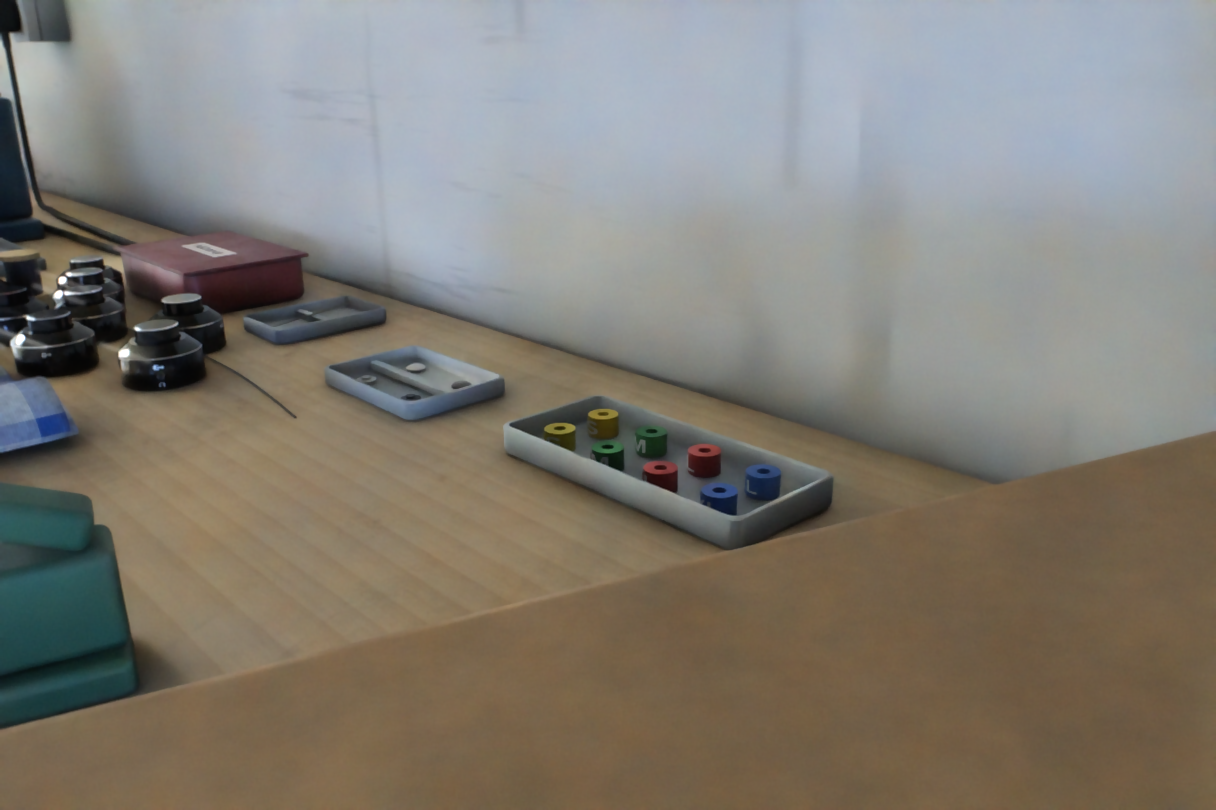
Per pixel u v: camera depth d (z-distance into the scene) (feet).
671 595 0.337
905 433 1.773
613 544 1.456
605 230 2.206
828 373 1.863
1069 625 0.316
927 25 1.569
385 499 1.611
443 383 2.112
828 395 1.875
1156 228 1.400
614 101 2.094
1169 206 1.381
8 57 4.314
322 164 3.035
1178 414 1.436
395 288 2.899
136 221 4.144
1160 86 1.354
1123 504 0.395
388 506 1.587
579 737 0.270
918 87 1.604
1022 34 1.468
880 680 0.291
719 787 0.251
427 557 1.429
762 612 0.326
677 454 1.736
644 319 2.183
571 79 2.171
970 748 0.263
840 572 0.349
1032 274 1.542
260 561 1.427
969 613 0.323
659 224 2.084
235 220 3.575
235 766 0.261
